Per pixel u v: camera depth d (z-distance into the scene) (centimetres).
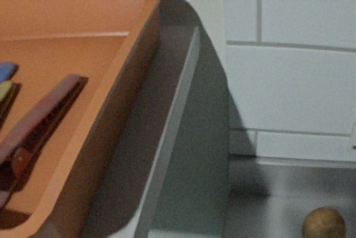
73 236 15.4
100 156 17.8
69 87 22.8
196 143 40.8
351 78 29.5
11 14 29.6
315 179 38.5
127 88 20.8
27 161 19.3
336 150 35.9
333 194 39.7
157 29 25.8
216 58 32.4
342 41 27.3
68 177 13.5
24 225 11.9
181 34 28.2
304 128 34.8
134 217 17.0
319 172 37.6
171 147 22.3
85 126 15.2
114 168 19.3
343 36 27.0
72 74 24.0
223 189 45.8
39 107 21.1
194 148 41.4
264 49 29.7
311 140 35.7
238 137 37.6
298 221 39.1
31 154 19.7
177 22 30.7
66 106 22.6
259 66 31.0
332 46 27.9
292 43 28.7
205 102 36.3
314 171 37.6
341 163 36.7
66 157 14.1
